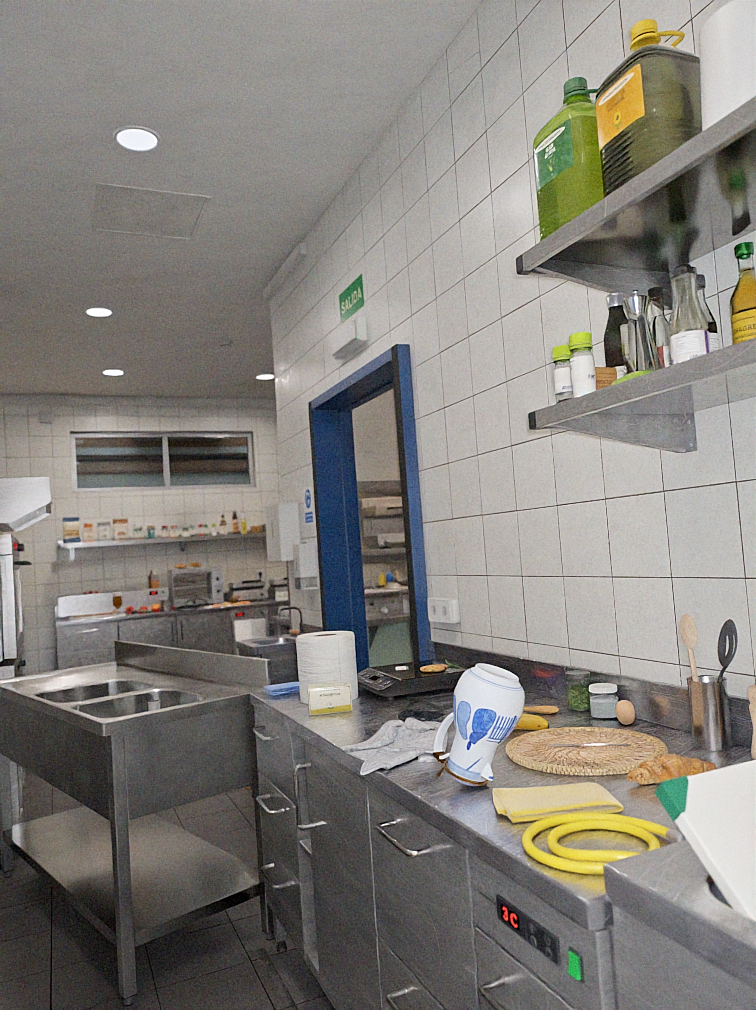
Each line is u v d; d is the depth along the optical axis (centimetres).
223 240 394.7
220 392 753.0
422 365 280.4
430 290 272.1
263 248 408.5
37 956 255.6
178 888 253.8
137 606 691.2
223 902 244.2
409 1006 147.0
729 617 157.4
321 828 192.8
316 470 381.7
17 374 631.4
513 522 229.5
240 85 266.3
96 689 310.8
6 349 559.2
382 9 233.7
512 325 225.5
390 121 295.4
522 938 109.1
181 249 402.4
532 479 219.5
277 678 382.8
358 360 337.3
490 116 231.6
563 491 206.5
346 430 390.0
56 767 265.3
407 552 286.2
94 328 524.6
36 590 694.1
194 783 241.3
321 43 247.3
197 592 743.5
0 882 319.2
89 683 309.6
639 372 131.5
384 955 157.6
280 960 242.3
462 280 251.2
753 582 151.6
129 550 729.4
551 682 211.9
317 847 196.6
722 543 158.2
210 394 758.9
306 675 228.0
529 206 215.2
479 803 130.8
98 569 716.8
